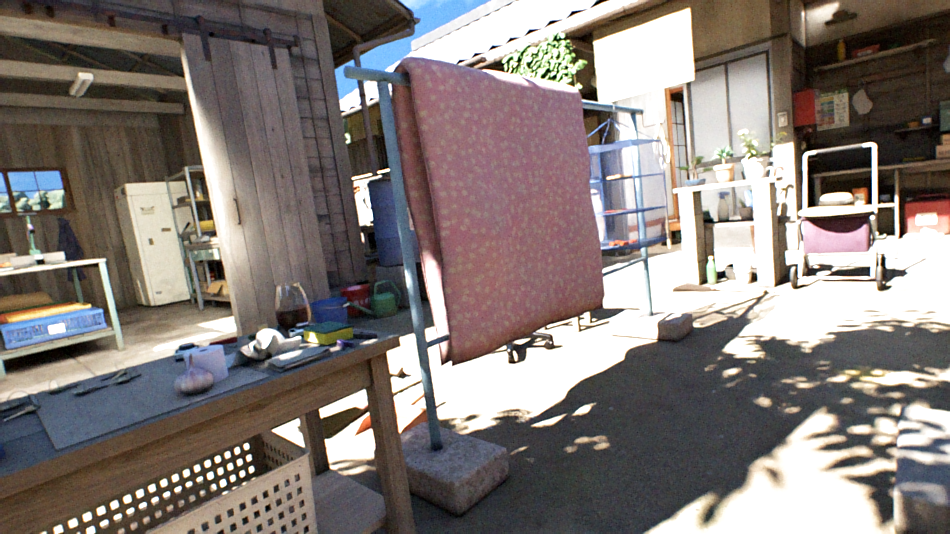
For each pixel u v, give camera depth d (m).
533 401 1.935
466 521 1.248
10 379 3.476
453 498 1.259
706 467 1.346
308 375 0.904
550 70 4.765
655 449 1.471
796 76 4.673
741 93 4.675
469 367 2.447
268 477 0.949
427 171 1.356
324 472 1.354
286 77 3.821
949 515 0.955
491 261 1.444
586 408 1.811
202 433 0.805
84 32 3.891
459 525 1.235
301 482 1.002
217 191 3.438
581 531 1.156
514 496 1.327
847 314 2.513
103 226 6.731
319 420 1.351
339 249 4.240
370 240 8.979
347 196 4.295
